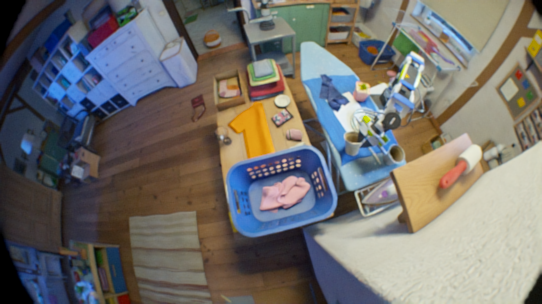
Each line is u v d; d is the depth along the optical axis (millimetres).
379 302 124
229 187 690
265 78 1029
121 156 1895
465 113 1195
